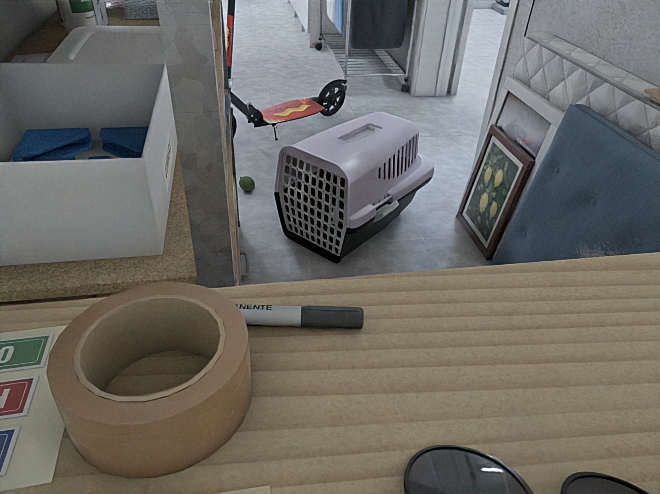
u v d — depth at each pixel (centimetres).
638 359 36.7
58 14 119.5
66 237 46.2
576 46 167.5
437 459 29.0
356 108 305.8
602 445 31.0
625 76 141.9
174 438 26.8
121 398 26.5
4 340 35.5
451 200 223.5
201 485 28.0
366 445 30.3
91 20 94.2
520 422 32.0
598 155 134.2
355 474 28.8
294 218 197.0
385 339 37.1
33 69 61.5
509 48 211.4
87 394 26.7
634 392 34.3
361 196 171.0
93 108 65.1
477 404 32.9
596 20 161.4
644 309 40.9
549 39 171.5
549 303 41.0
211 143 39.1
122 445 26.3
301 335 37.1
